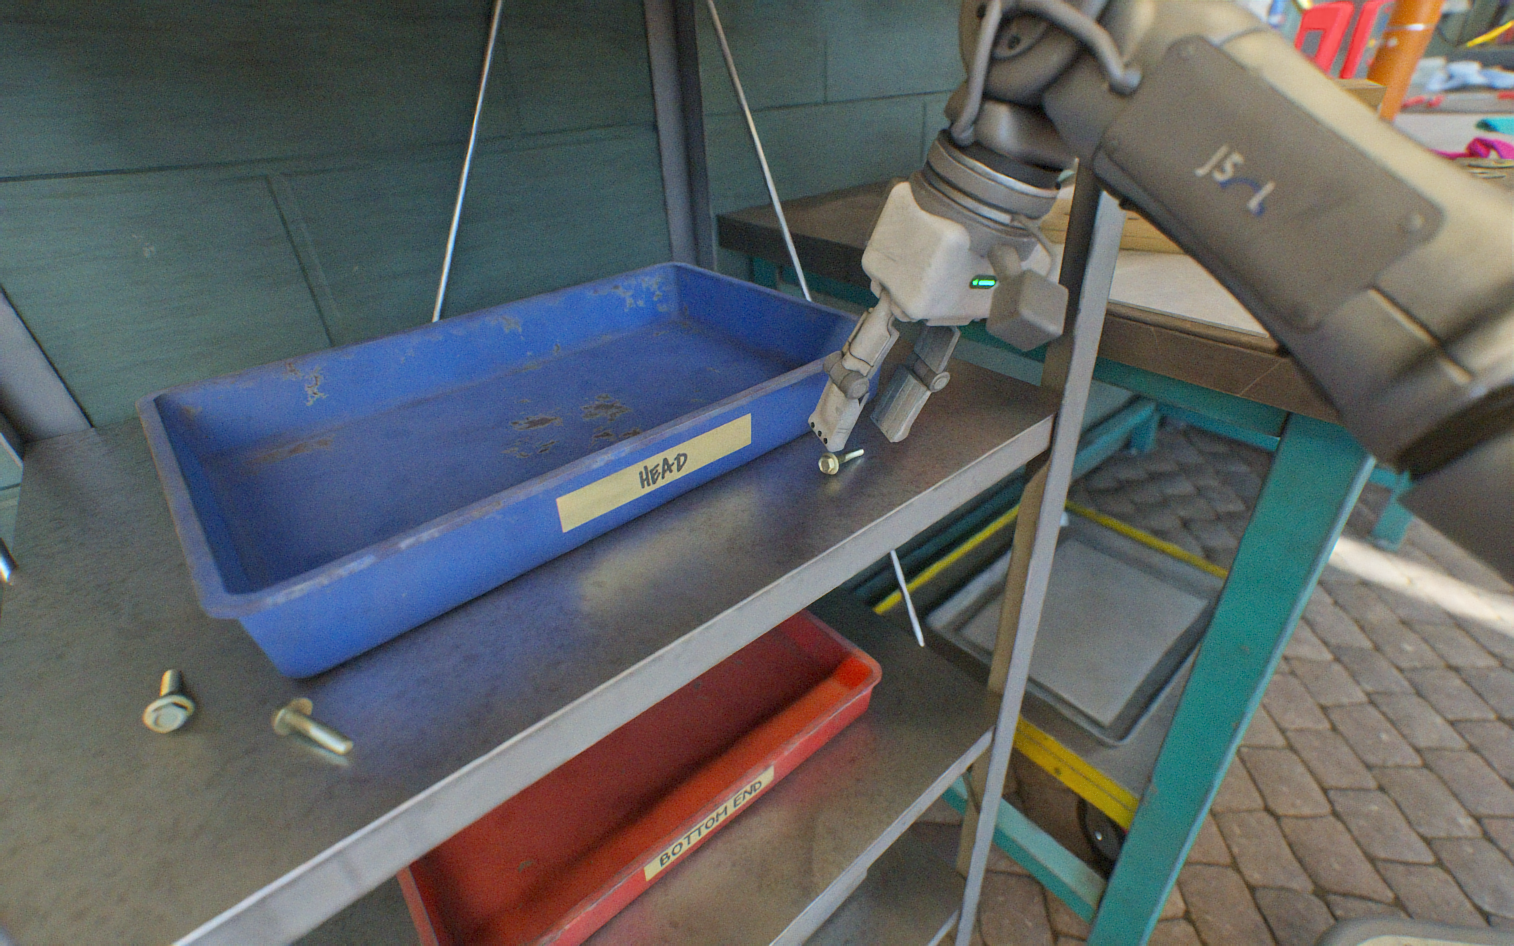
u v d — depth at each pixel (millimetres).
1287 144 211
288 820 249
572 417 508
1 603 539
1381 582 1551
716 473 428
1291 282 212
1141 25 238
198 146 514
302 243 576
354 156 578
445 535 316
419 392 541
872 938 821
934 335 399
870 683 652
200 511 334
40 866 240
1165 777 673
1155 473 1955
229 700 296
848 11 847
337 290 602
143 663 317
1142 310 501
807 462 449
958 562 1343
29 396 504
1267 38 224
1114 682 1075
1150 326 492
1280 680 1325
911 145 1007
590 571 362
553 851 576
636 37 691
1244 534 533
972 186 304
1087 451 1745
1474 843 1063
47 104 463
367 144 578
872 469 439
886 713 688
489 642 320
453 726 281
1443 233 186
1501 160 532
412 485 435
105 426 523
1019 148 294
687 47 707
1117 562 1317
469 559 330
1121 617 1193
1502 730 1227
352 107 563
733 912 534
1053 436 505
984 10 277
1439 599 1501
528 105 649
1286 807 1112
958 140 299
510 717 284
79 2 456
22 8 443
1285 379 440
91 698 301
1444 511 188
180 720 282
